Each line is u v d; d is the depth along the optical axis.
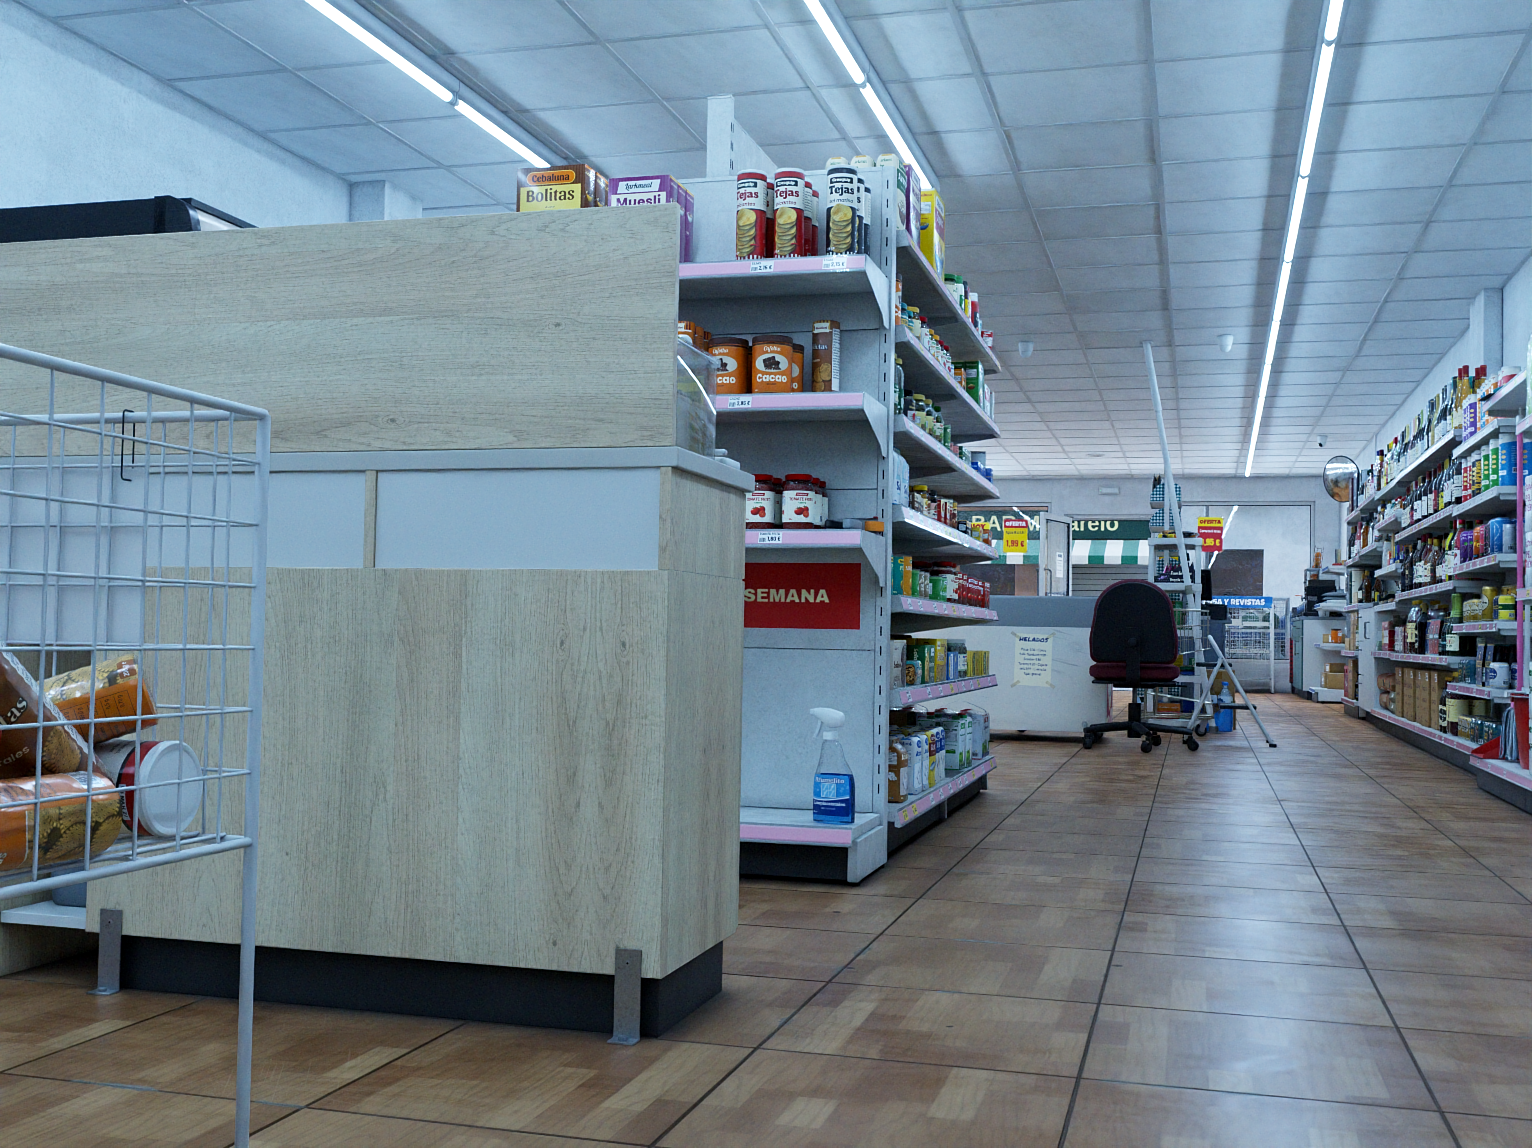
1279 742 9.311
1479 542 7.358
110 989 2.490
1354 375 11.633
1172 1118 1.930
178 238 2.520
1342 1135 1.875
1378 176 6.687
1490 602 7.073
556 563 2.325
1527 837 4.860
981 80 5.608
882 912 3.334
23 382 2.590
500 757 2.328
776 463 4.070
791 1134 1.842
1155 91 5.688
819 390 3.939
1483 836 4.865
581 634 2.301
